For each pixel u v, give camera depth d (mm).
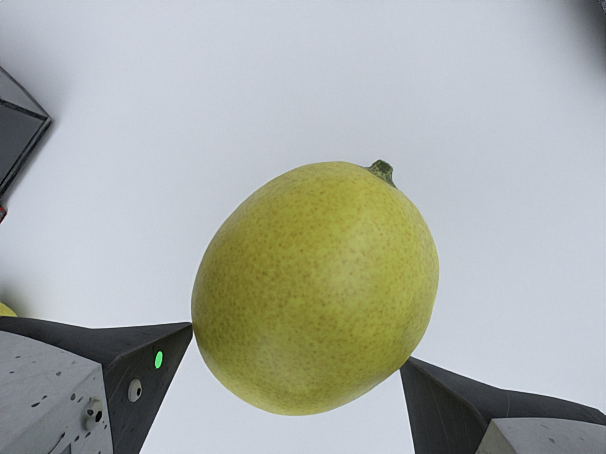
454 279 202
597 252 200
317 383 78
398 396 204
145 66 201
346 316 74
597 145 198
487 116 199
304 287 74
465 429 60
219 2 199
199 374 205
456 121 200
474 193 201
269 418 205
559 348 202
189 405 206
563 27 196
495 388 73
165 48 200
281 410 88
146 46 200
